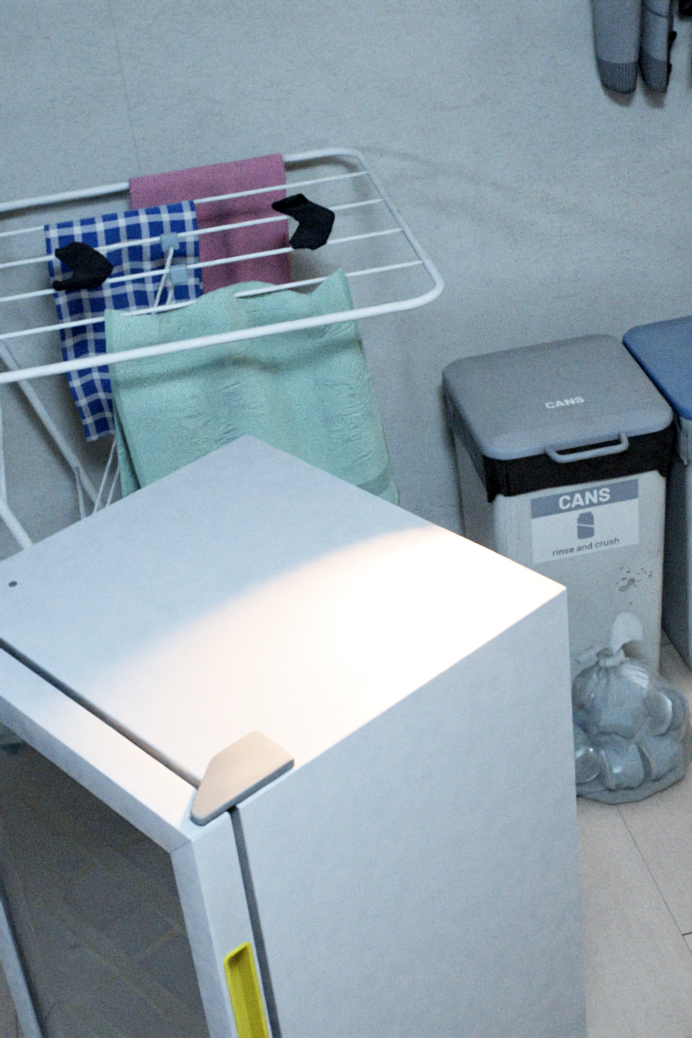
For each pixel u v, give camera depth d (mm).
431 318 2787
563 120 2660
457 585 1617
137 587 1669
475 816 1620
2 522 2811
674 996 2261
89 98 2487
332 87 2556
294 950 1496
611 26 2512
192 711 1494
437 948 1652
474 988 1724
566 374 2662
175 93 2510
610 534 2621
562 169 2702
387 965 1603
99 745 1467
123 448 2237
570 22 2582
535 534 2592
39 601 1665
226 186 2526
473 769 1592
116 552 1727
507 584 1610
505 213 2720
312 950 1514
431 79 2582
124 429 2178
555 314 2832
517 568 1631
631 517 2612
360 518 1735
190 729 1473
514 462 2506
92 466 2793
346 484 1795
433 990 1673
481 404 2610
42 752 1525
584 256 2789
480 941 1702
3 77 2446
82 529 1771
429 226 2704
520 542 2596
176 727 1477
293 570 1667
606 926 2378
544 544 2606
